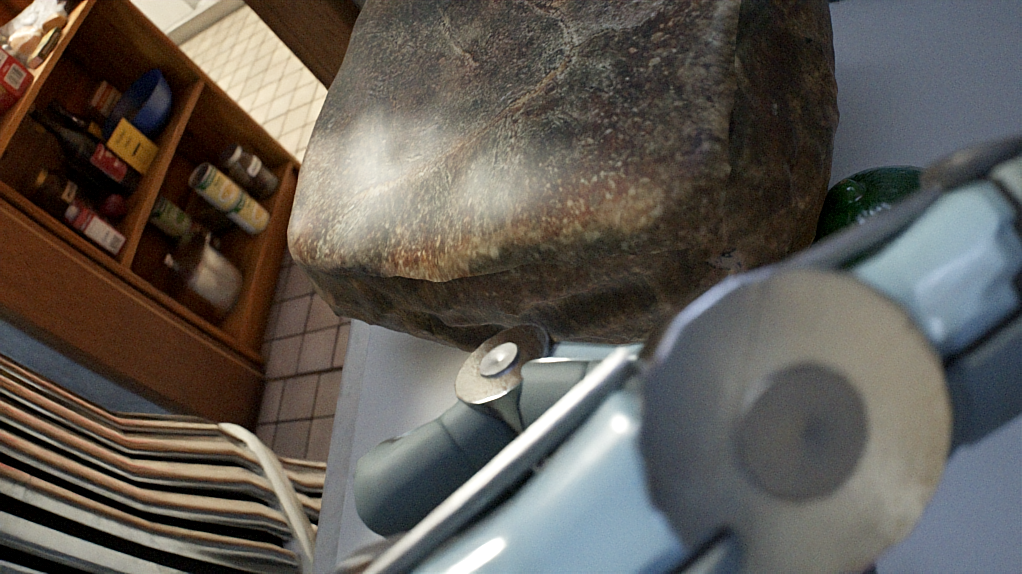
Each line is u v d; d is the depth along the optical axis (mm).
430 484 94
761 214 129
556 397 88
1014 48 202
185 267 1545
